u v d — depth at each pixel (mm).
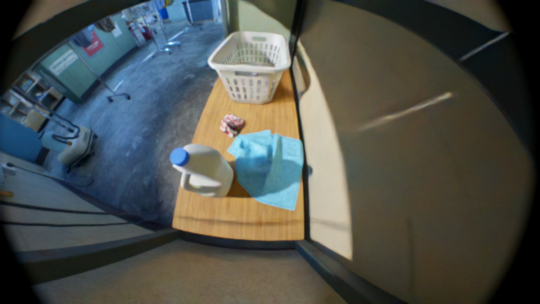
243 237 409
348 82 296
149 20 1919
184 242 419
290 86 822
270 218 450
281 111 703
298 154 584
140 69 1338
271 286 216
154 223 538
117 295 72
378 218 175
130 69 1362
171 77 1210
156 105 993
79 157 546
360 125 258
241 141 563
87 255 74
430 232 80
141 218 544
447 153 79
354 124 280
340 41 306
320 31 432
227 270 276
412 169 128
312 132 558
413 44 104
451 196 67
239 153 535
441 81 78
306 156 614
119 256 135
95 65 1026
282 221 447
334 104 376
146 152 772
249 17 680
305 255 309
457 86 60
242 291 191
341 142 335
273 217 453
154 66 1357
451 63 59
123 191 614
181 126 900
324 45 414
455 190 63
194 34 2009
